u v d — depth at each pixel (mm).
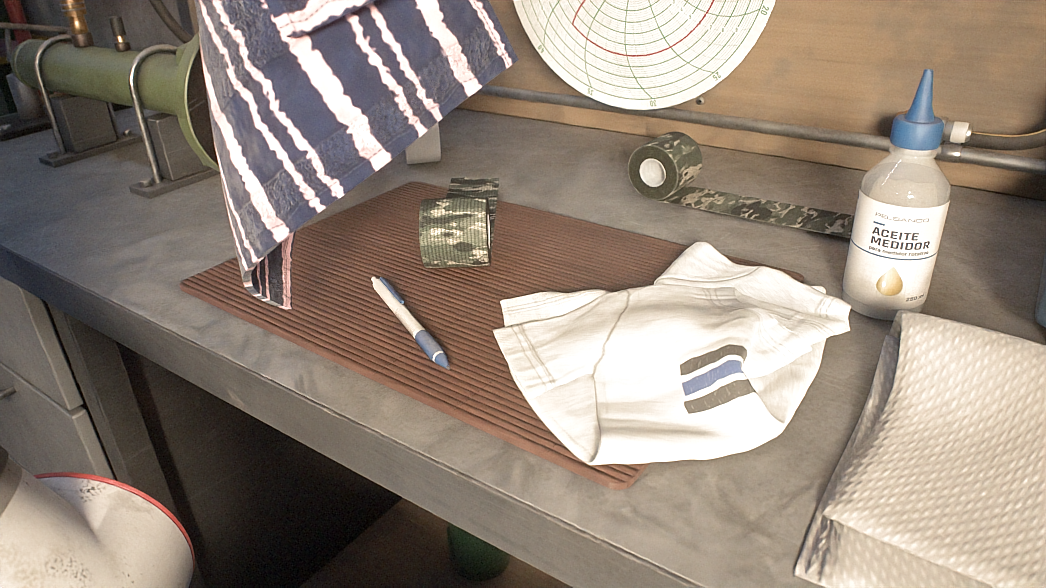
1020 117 650
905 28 675
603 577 346
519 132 917
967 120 676
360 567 1165
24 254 655
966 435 366
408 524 1242
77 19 817
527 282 556
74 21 816
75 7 808
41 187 819
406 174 796
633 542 337
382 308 530
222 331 519
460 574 1143
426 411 429
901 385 393
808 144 773
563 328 483
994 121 663
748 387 385
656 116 841
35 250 662
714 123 803
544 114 953
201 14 338
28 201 780
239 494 1041
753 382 428
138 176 835
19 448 1058
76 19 816
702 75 669
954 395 379
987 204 663
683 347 426
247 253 370
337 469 1198
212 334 516
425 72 352
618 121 894
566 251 600
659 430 386
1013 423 358
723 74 658
